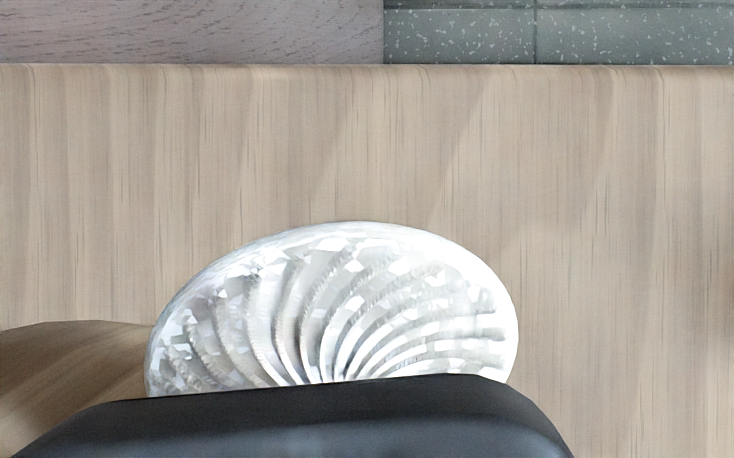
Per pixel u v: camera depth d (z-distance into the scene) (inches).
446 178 19.21
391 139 19.33
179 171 19.93
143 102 19.98
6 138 20.40
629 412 18.90
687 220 18.63
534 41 53.77
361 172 19.43
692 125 18.56
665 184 18.66
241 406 4.89
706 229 18.59
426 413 4.36
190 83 19.84
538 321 19.07
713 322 18.63
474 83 19.08
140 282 20.12
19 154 20.38
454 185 19.20
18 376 15.02
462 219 19.20
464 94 19.11
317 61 46.48
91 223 20.22
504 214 19.09
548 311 19.04
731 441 18.67
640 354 18.84
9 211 20.45
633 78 18.69
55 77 20.22
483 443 4.31
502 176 19.07
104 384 15.02
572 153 18.87
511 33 53.85
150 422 4.65
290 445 4.31
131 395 14.97
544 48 53.64
